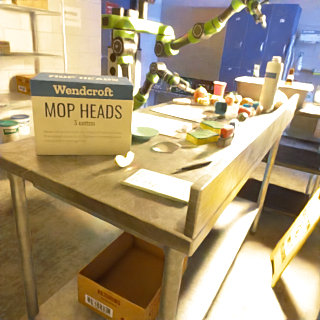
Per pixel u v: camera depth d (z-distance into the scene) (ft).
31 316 3.365
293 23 12.081
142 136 3.064
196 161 2.690
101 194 1.971
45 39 10.604
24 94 10.456
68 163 2.401
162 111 4.499
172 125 3.770
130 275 4.082
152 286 3.932
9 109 10.105
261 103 5.118
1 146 2.622
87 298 3.494
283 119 4.114
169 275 1.933
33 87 2.276
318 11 12.744
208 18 15.314
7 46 8.313
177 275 1.934
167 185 2.120
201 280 4.131
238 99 5.706
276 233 6.741
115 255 4.203
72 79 2.448
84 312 3.490
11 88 9.963
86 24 12.094
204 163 2.592
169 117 4.219
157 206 1.889
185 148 3.005
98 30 12.775
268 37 12.727
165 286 1.986
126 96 2.466
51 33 10.756
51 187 2.159
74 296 3.692
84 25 12.015
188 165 2.490
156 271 4.197
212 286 4.044
